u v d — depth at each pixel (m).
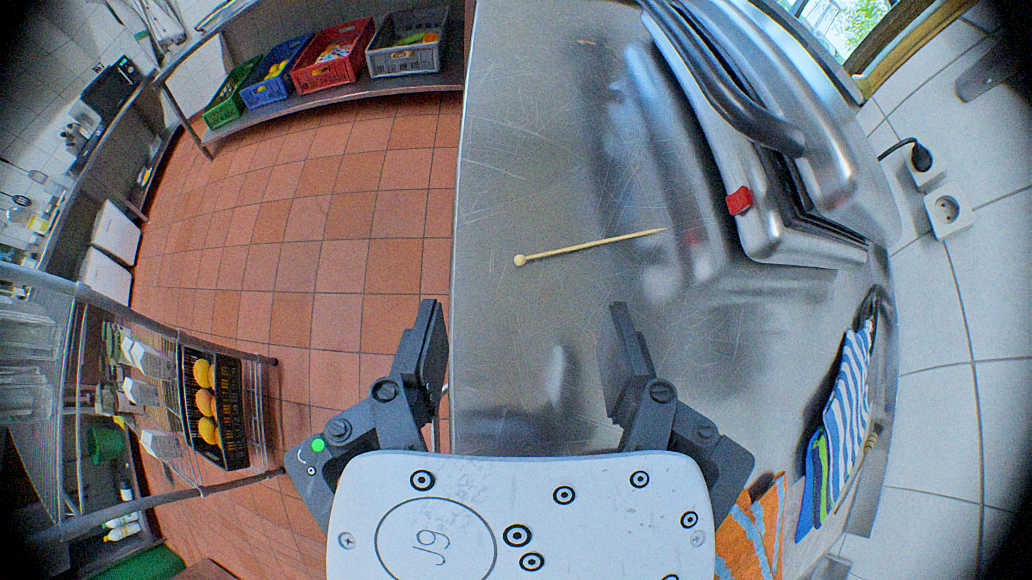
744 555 0.104
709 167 0.227
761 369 0.181
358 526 0.054
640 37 0.283
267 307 1.009
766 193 0.160
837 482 0.116
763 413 0.172
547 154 0.211
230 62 0.958
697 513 0.055
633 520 0.057
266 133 1.241
